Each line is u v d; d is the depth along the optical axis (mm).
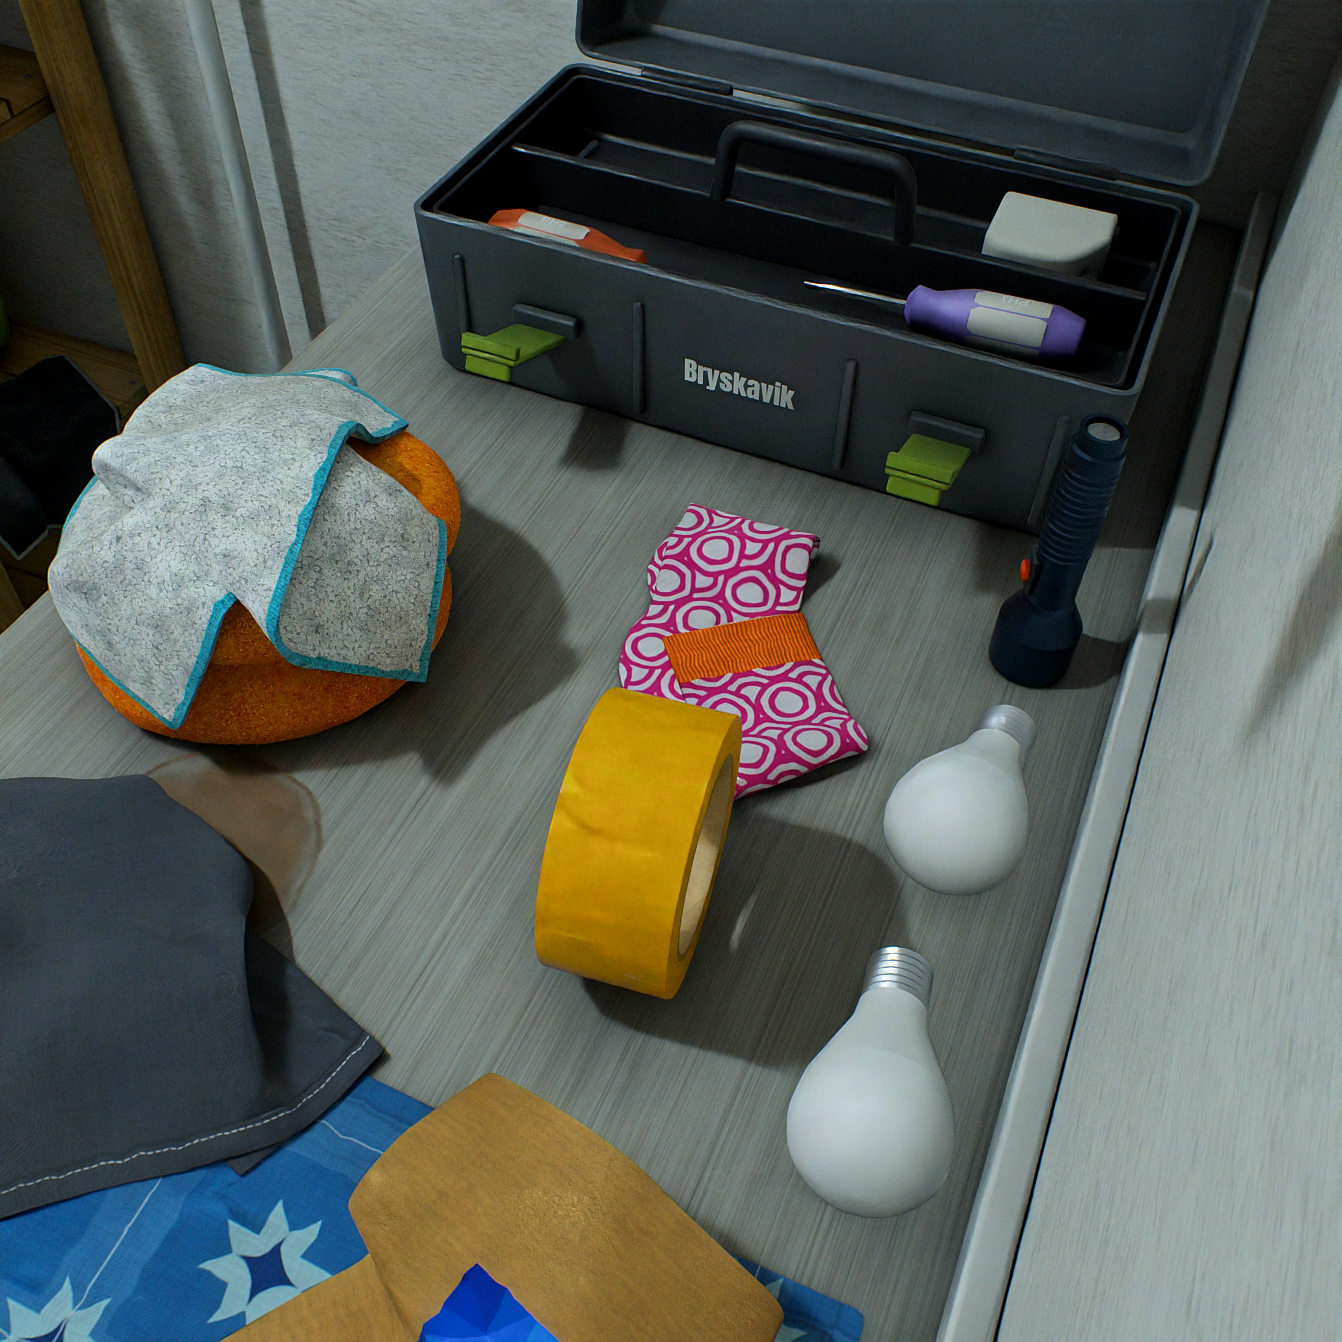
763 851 582
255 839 579
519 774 607
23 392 1455
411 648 583
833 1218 478
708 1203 481
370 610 568
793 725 620
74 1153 483
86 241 1438
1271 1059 222
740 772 592
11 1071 487
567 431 771
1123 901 483
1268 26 846
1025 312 698
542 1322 399
